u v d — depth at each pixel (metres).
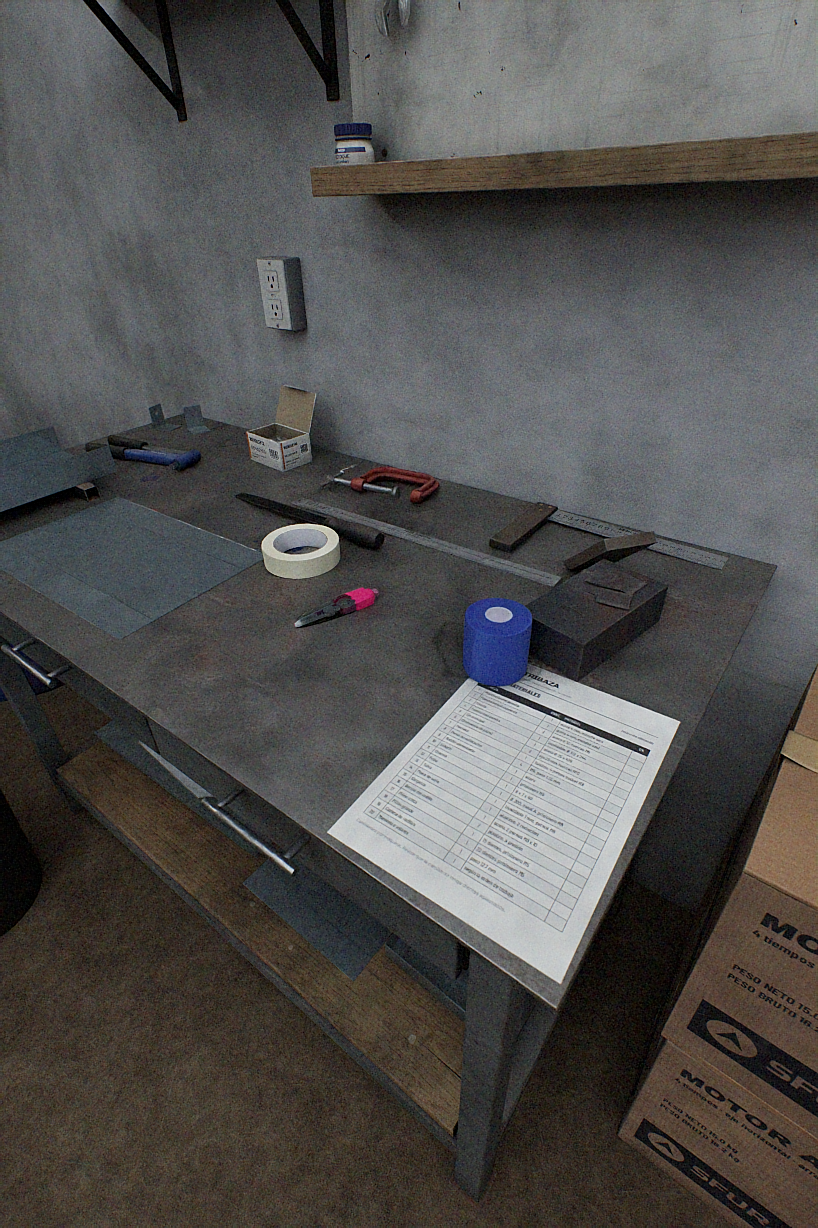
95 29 1.156
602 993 1.190
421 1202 0.954
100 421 1.867
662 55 0.661
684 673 0.665
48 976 1.247
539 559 0.878
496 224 0.877
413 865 0.484
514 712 0.622
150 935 1.309
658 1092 0.869
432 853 0.492
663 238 0.763
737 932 0.627
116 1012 1.188
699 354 0.799
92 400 1.835
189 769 0.797
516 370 0.964
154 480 1.169
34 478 1.032
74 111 1.294
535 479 1.036
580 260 0.833
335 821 0.521
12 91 1.385
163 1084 1.090
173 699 0.654
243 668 0.694
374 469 1.120
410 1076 0.938
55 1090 1.088
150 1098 1.074
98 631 0.762
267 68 0.980
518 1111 1.043
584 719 0.611
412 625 0.753
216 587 0.841
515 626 0.623
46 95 1.323
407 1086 0.927
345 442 1.270
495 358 0.976
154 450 1.258
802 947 0.584
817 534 0.815
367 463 1.211
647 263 0.786
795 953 0.593
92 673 0.694
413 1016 1.005
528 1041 0.989
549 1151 0.999
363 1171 0.986
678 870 1.272
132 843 1.314
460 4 0.752
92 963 1.266
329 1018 1.008
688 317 0.787
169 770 1.429
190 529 0.989
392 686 0.661
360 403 1.194
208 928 1.318
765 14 0.602
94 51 1.183
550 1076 1.082
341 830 0.512
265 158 1.061
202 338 1.391
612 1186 0.963
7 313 1.898
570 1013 1.163
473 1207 0.948
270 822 0.706
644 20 0.657
